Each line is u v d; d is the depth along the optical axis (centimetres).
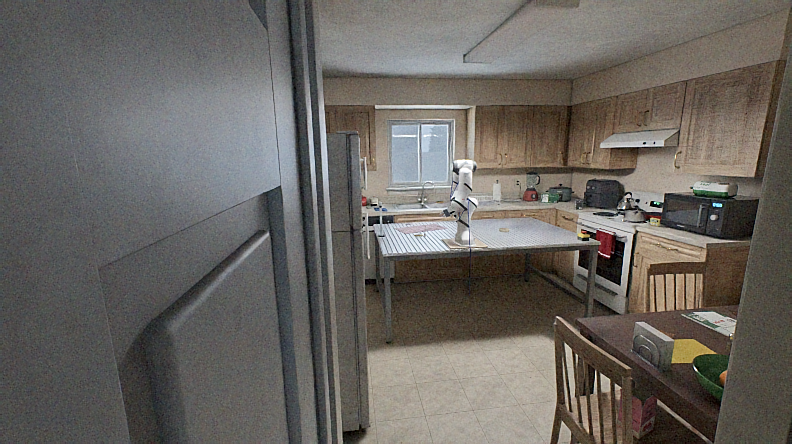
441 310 350.8
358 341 186.6
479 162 433.9
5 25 6.1
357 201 171.8
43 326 6.6
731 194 263.4
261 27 24.9
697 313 175.6
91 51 8.1
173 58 12.0
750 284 80.2
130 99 9.5
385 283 281.0
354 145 166.4
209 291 15.3
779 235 74.5
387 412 214.7
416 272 420.4
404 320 331.2
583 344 130.5
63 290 7.0
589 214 366.7
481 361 265.0
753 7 220.2
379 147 445.5
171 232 11.3
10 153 6.1
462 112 451.7
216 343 15.7
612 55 324.2
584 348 130.1
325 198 54.2
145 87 10.2
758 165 241.0
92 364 7.7
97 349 7.9
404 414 212.8
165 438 12.3
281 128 30.4
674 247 273.6
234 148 17.8
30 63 6.5
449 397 226.9
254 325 21.6
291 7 37.3
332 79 391.5
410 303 368.2
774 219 75.2
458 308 354.7
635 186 382.7
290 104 35.8
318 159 50.5
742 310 82.1
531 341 291.6
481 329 312.3
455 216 329.5
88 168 7.9
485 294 388.2
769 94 232.1
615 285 331.2
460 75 396.1
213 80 15.4
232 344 17.7
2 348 5.8
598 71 385.7
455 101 415.2
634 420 138.1
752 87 241.6
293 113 37.5
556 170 485.5
